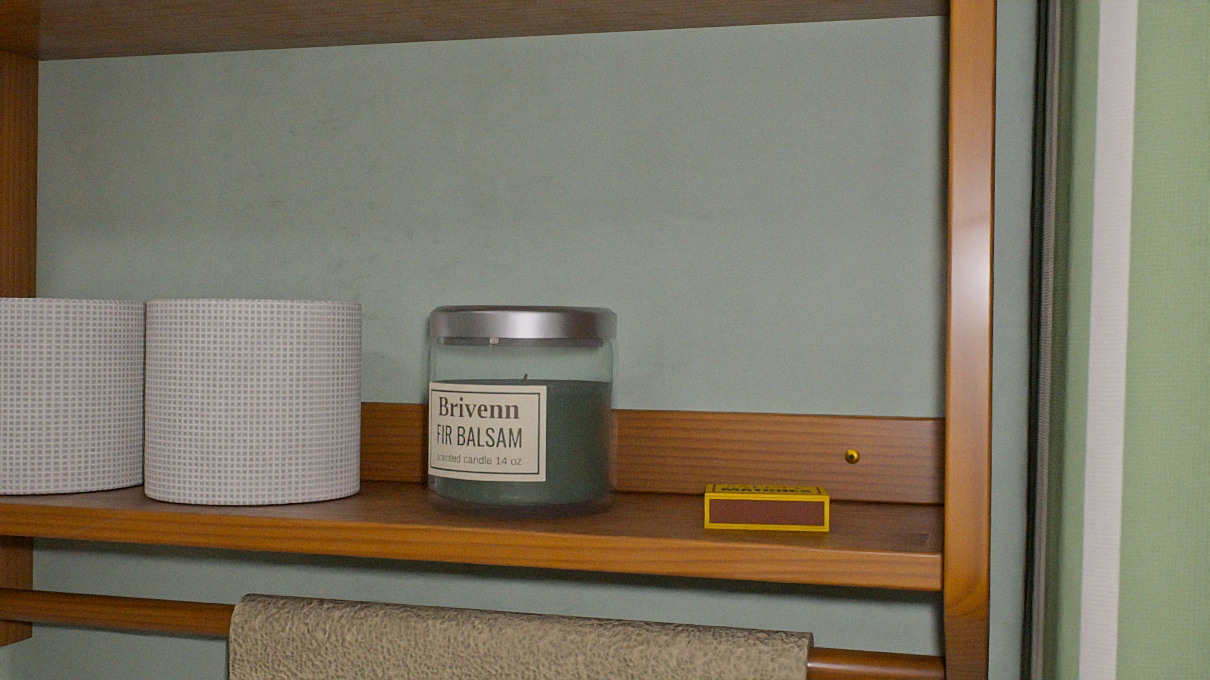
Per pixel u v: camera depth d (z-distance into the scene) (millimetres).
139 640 832
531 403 624
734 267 734
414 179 784
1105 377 329
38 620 776
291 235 805
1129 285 326
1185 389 322
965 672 587
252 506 661
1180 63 322
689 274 740
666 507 675
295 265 804
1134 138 326
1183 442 322
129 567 834
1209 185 321
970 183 537
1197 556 322
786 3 681
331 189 798
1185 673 322
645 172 747
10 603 777
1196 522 322
